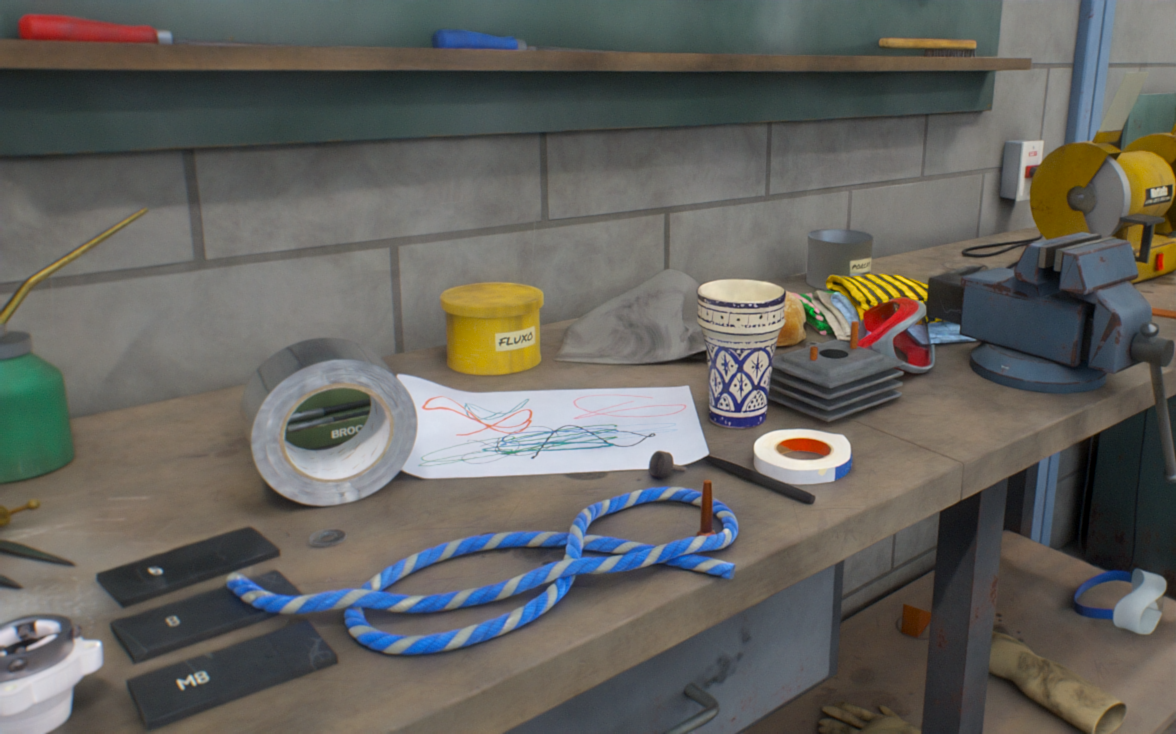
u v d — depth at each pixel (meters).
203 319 1.095
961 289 1.312
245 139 1.068
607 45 1.355
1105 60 2.283
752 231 1.648
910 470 0.978
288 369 0.824
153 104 1.003
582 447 0.987
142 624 0.677
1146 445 2.497
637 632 0.728
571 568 0.740
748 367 1.030
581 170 1.391
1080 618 1.991
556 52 1.204
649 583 0.765
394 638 0.667
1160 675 1.832
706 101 1.496
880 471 0.972
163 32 0.957
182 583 0.728
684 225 1.542
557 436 1.009
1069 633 1.940
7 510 0.786
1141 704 1.750
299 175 1.133
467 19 1.211
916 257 1.858
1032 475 2.284
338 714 0.612
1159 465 2.483
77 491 0.858
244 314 1.123
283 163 1.118
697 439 1.005
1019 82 2.108
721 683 0.857
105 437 0.959
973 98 1.971
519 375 1.170
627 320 1.267
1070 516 2.723
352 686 0.637
